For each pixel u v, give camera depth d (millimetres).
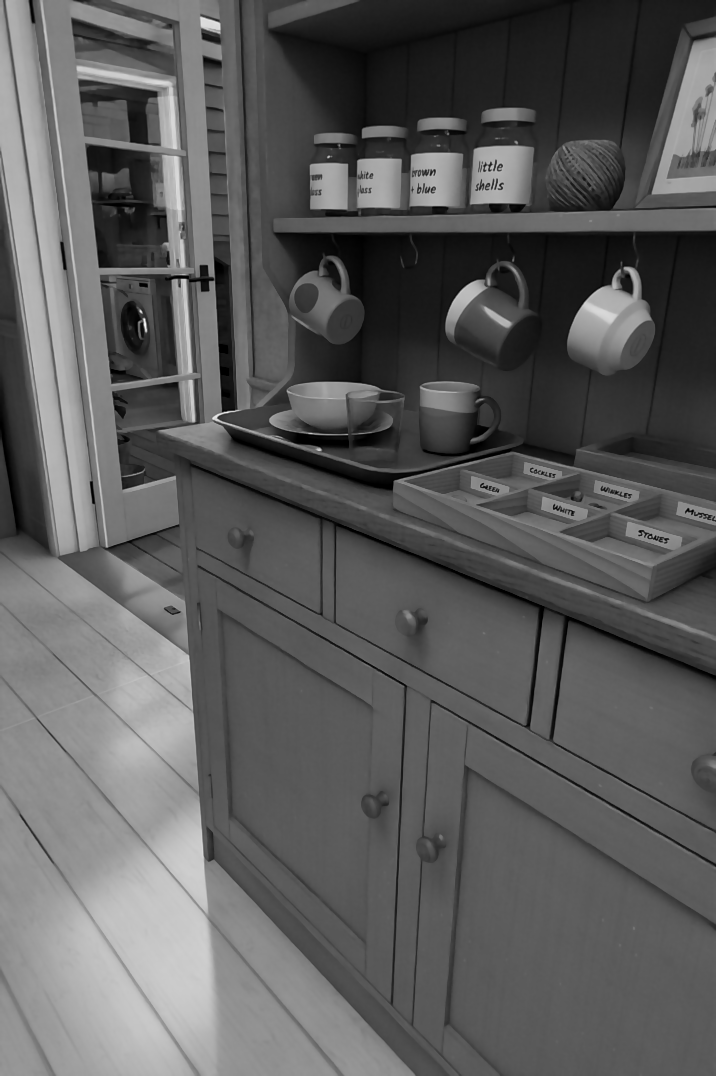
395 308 1271
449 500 780
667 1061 754
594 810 736
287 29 1069
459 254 1148
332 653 1006
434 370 1239
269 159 1132
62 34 2405
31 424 2756
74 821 1595
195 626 1294
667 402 962
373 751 988
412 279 1229
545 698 750
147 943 1323
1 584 2678
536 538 706
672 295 927
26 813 1616
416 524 805
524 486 924
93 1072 1121
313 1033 1178
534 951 859
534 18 977
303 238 1210
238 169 1522
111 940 1328
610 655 680
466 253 1138
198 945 1320
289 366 1277
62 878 1454
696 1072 730
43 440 2752
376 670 945
